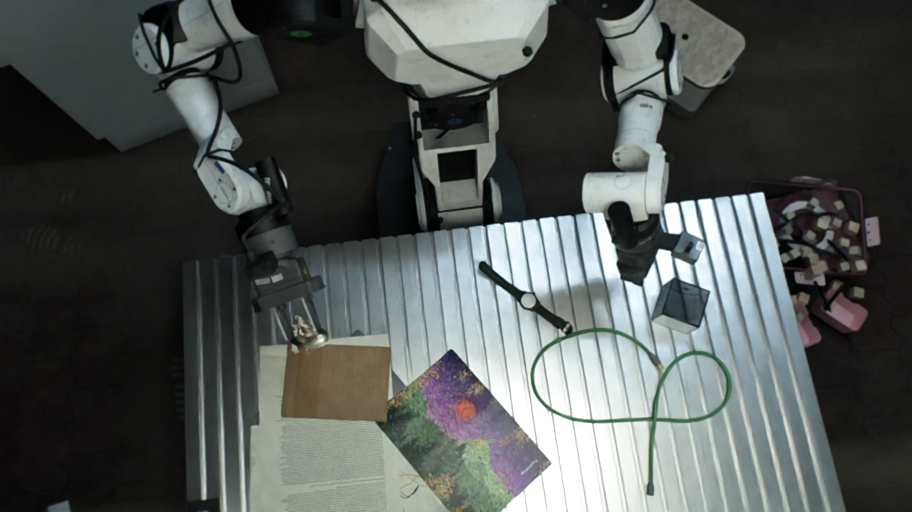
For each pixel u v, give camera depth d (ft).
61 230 7.424
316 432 4.340
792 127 7.626
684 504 4.229
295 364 4.450
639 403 4.364
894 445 6.672
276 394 4.412
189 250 7.339
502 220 6.787
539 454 4.286
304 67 7.929
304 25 3.032
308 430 4.344
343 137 7.676
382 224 6.795
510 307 4.549
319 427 4.349
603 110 7.718
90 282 7.258
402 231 6.772
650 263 3.921
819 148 7.551
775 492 4.203
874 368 6.881
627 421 4.313
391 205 6.849
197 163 3.539
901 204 7.357
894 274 7.145
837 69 7.817
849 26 7.971
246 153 7.641
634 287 4.573
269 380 4.438
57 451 6.782
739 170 7.493
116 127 7.224
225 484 4.305
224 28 3.265
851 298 7.082
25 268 7.312
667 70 3.714
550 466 4.267
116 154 7.663
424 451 4.296
